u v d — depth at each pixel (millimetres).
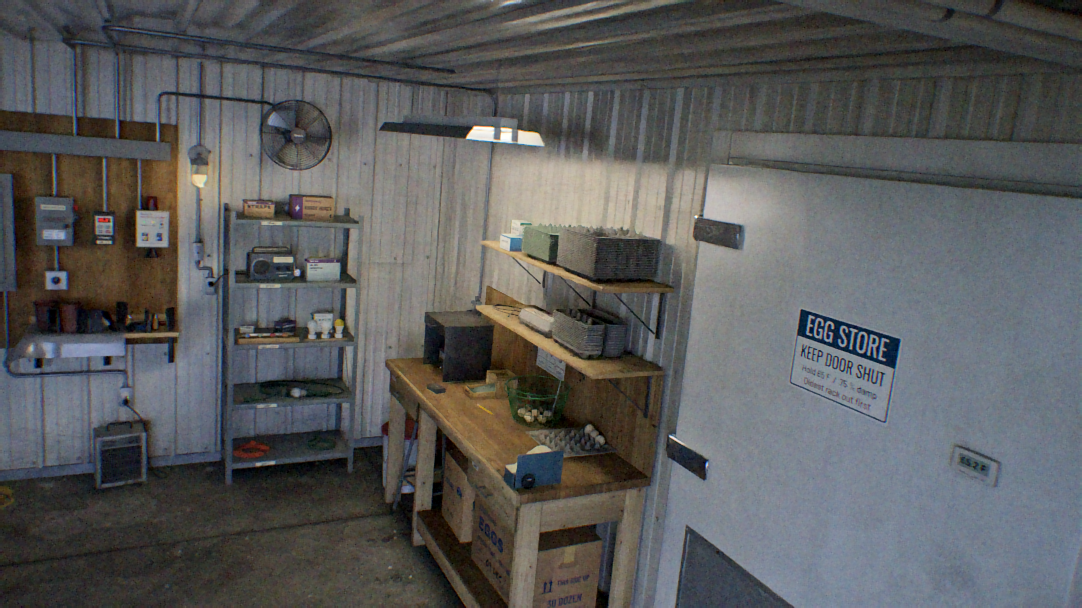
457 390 4010
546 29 2092
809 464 2253
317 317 4871
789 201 2320
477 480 3260
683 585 2780
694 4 1579
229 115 4572
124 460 4455
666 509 3038
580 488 3000
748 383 2480
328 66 3872
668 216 3076
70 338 4142
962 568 1832
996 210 1756
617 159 3408
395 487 4572
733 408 2544
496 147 4578
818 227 2220
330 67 4164
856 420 2104
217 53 3904
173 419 4759
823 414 2206
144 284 4520
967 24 1138
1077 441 1605
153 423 4731
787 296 2328
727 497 2571
